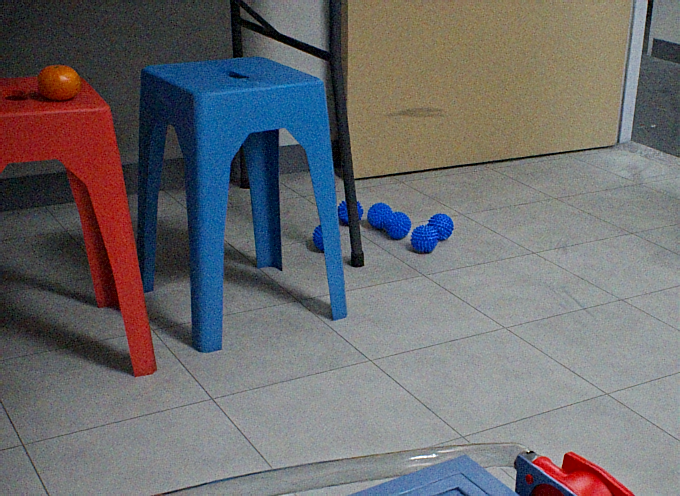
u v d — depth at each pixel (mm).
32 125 1590
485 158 3044
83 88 1733
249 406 1719
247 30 2684
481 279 2254
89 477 1516
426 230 2354
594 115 3187
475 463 1247
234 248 2365
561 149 3173
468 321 2054
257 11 2679
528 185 2885
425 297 2154
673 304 2169
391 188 2813
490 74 2942
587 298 2181
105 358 1855
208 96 1745
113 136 1654
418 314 2075
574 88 3110
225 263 2282
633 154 3215
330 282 2001
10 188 2516
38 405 1698
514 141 3073
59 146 1617
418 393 1780
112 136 1652
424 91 2856
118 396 1734
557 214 2668
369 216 2491
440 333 1999
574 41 3045
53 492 1480
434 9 2776
